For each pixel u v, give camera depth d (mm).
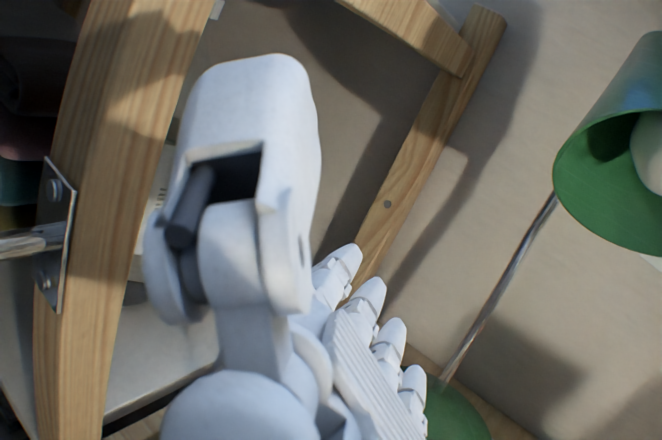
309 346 63
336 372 67
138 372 340
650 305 383
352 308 166
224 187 58
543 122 418
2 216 361
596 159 270
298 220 54
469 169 465
